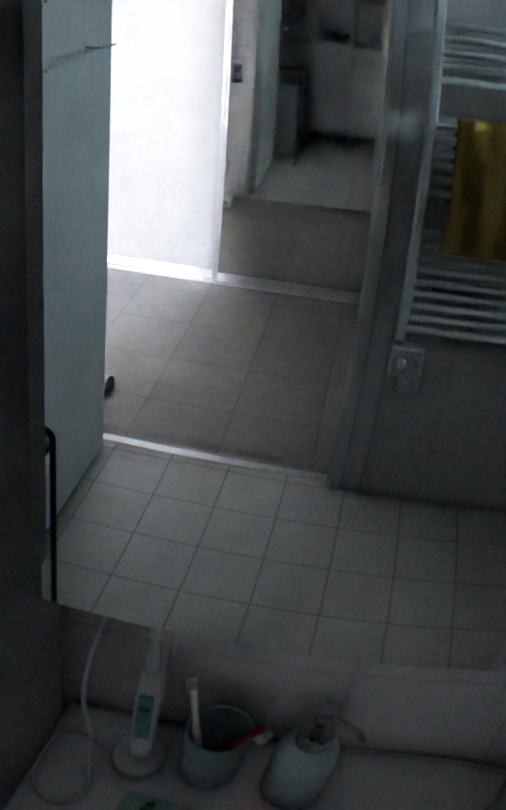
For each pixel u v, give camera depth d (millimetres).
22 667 692
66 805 661
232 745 649
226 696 741
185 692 760
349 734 701
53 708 812
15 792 679
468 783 627
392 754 680
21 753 726
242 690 731
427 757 665
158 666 661
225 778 664
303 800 621
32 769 709
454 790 622
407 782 641
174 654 746
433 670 637
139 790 681
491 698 621
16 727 699
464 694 632
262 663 709
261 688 721
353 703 685
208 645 726
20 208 571
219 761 643
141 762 704
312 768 602
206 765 650
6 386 584
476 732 639
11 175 550
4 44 516
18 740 711
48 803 664
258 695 725
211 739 720
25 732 728
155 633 638
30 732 745
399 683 657
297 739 620
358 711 686
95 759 729
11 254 565
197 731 660
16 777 722
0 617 624
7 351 578
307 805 634
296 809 631
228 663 725
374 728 686
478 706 630
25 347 609
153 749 722
